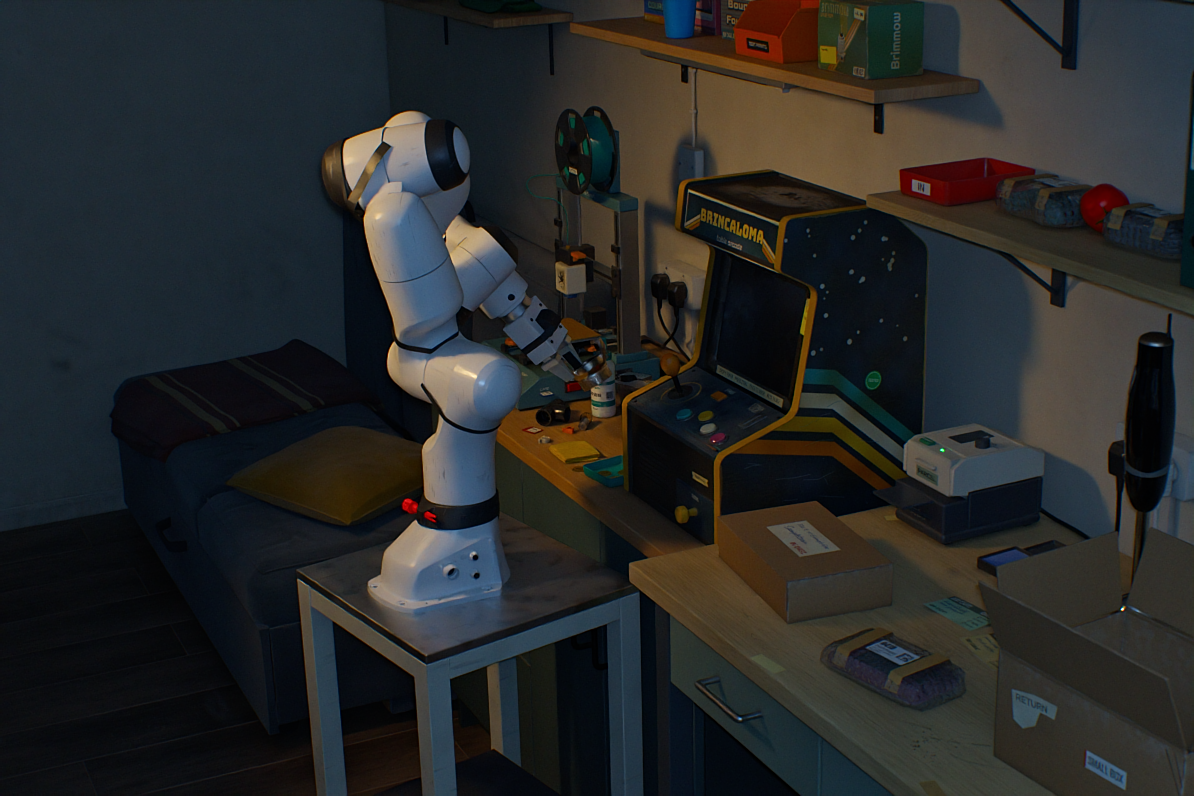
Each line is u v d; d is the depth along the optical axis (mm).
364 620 2685
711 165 3432
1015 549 2474
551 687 3236
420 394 2695
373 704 3938
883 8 2630
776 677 2168
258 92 4939
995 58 2592
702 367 2900
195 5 4801
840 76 2697
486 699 3582
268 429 4422
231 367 4823
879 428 2703
